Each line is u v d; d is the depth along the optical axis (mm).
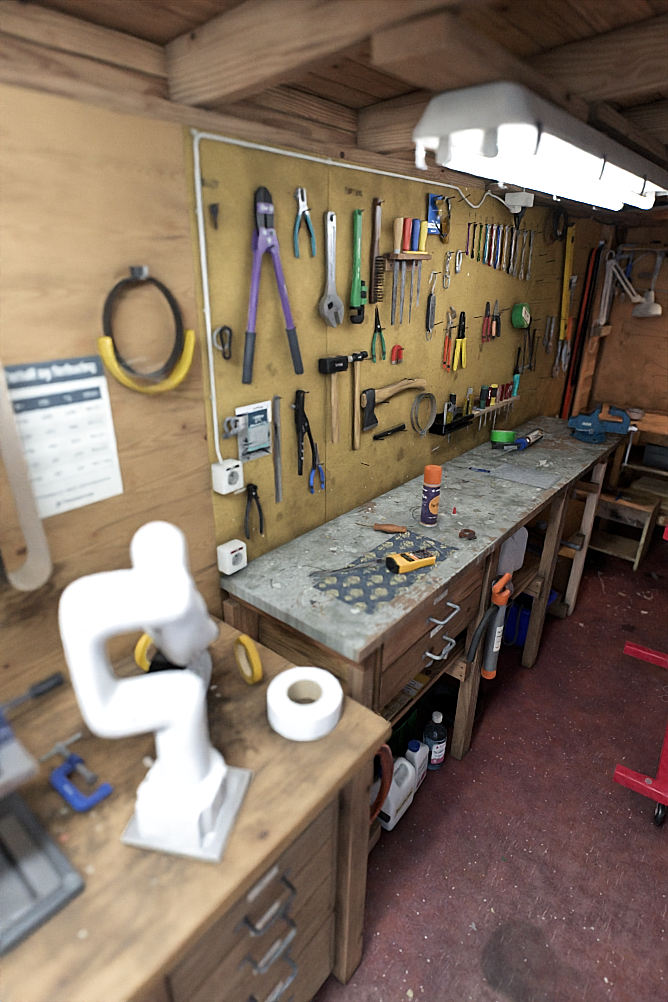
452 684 2428
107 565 1244
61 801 990
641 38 1155
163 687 846
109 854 903
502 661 2678
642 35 1152
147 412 1217
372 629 1316
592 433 2707
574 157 1262
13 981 743
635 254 3806
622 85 1198
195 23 1061
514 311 2504
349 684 1342
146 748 1099
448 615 1639
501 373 2626
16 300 959
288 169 1333
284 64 976
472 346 2322
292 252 1415
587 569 3495
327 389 1670
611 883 1724
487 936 1584
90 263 1038
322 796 1009
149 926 806
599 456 2523
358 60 1270
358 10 863
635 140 1468
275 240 1332
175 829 890
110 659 1321
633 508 3381
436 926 1606
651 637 2865
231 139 1185
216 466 1388
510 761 2141
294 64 964
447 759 2146
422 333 1994
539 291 2710
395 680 1470
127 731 829
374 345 1770
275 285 1401
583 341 3339
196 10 1014
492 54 891
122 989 737
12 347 974
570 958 1536
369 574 1545
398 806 1850
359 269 1588
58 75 928
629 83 1190
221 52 1055
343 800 1203
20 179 915
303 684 1212
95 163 997
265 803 991
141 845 912
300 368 1492
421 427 2175
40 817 961
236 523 1525
